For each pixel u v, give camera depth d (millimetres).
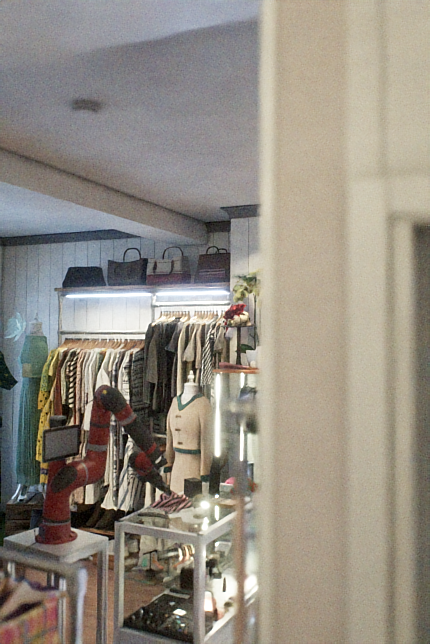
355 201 1004
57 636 1878
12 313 5894
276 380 1068
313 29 1061
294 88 1071
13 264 5908
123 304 5403
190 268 5153
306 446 1043
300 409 1049
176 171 3515
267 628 1056
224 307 5019
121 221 4151
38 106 2541
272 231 1075
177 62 2126
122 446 4713
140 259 5068
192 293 5138
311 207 1052
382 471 973
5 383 5002
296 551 1044
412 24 995
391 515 979
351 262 1003
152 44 1997
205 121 2702
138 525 3027
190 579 2936
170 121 2705
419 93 988
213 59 2101
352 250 1003
